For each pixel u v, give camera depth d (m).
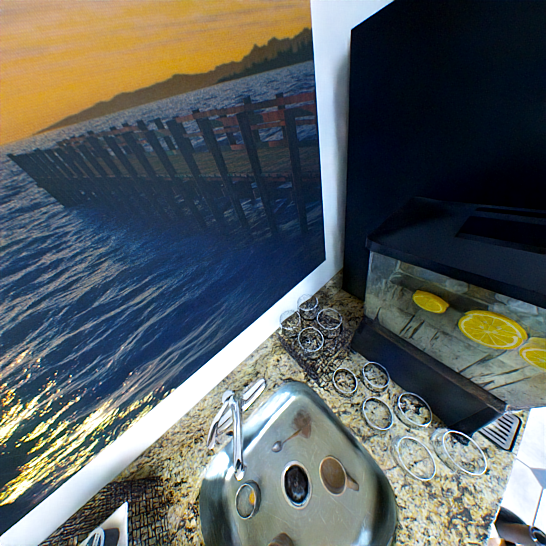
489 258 0.203
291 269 0.523
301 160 0.377
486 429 0.401
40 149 0.172
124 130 0.202
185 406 0.544
